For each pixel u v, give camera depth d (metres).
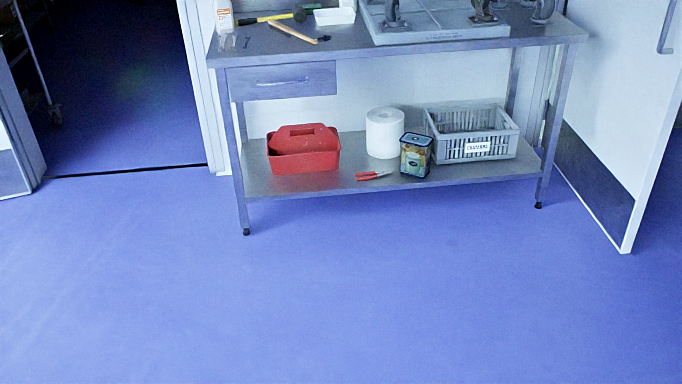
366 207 2.834
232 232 2.700
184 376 2.008
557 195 2.864
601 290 2.292
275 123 3.026
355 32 2.348
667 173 2.999
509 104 3.023
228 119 2.322
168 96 4.063
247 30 2.420
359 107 3.025
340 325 2.185
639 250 2.489
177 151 3.380
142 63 4.642
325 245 2.595
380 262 2.484
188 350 2.106
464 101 3.071
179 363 2.057
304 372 2.006
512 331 2.129
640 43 2.196
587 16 2.601
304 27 2.427
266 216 2.799
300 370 2.013
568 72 2.364
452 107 2.877
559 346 2.062
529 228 2.647
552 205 2.794
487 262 2.459
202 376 2.005
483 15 2.229
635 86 2.252
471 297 2.286
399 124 2.715
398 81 2.963
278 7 2.652
